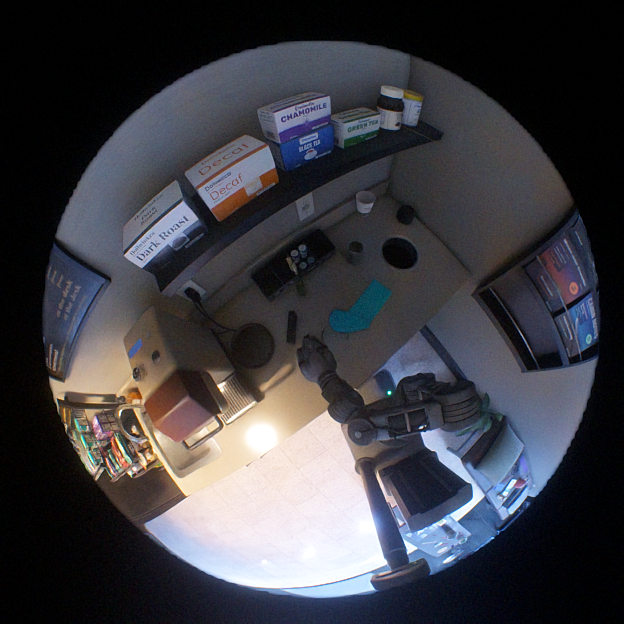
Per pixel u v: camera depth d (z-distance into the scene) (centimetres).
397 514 119.5
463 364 138.6
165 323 48.6
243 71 17.7
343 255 88.9
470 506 120.6
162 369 41.8
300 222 79.4
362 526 129.1
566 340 40.3
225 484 144.7
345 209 87.7
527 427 88.8
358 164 41.6
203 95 19.0
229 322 84.4
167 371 41.8
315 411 74.6
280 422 74.1
